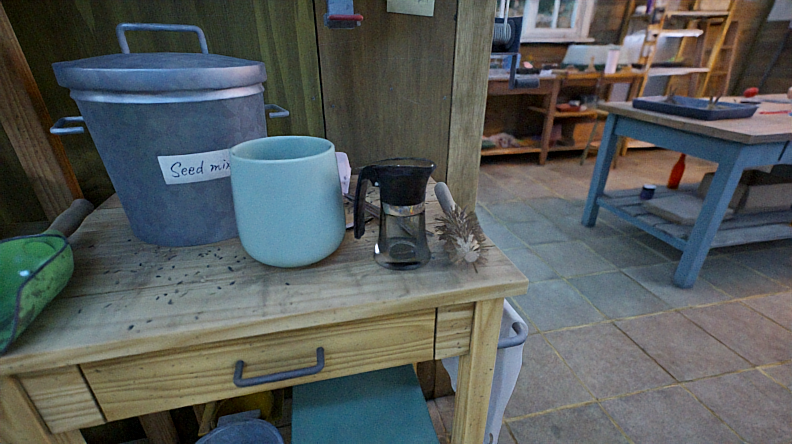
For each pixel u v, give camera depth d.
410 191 0.487
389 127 0.888
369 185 0.839
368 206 0.707
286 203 0.460
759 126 1.698
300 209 0.468
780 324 1.737
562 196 3.118
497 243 2.392
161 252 0.572
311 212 0.477
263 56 0.766
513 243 2.394
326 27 0.770
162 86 0.472
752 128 1.662
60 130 0.502
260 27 0.743
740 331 1.690
